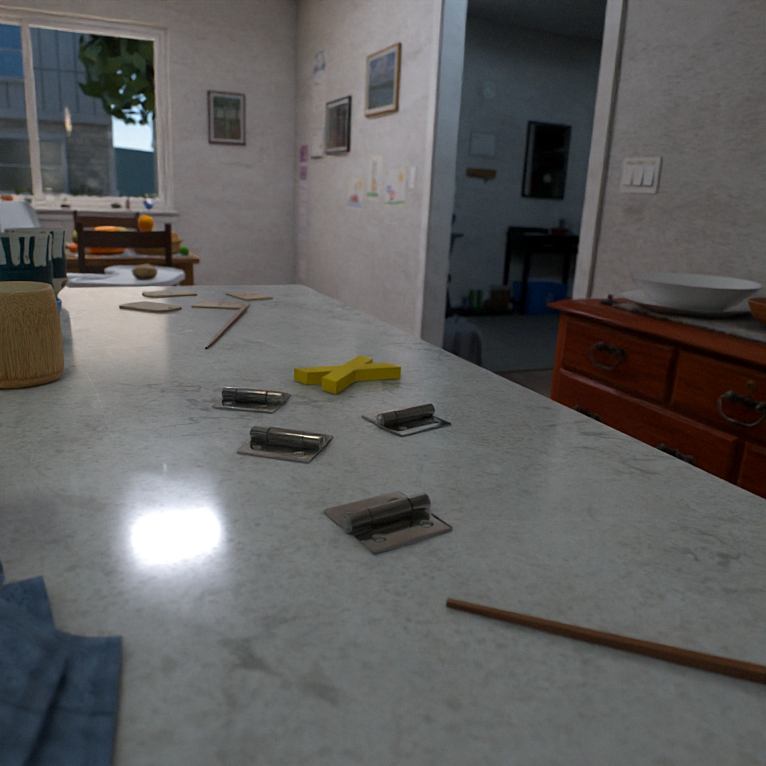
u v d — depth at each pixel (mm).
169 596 269
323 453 427
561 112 6532
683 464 437
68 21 4683
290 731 204
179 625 251
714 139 1862
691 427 1451
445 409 529
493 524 343
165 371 598
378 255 4100
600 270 2330
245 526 329
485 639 252
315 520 339
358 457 423
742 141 1781
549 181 6680
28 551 296
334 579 287
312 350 705
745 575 304
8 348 514
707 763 197
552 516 355
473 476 402
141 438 437
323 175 4922
